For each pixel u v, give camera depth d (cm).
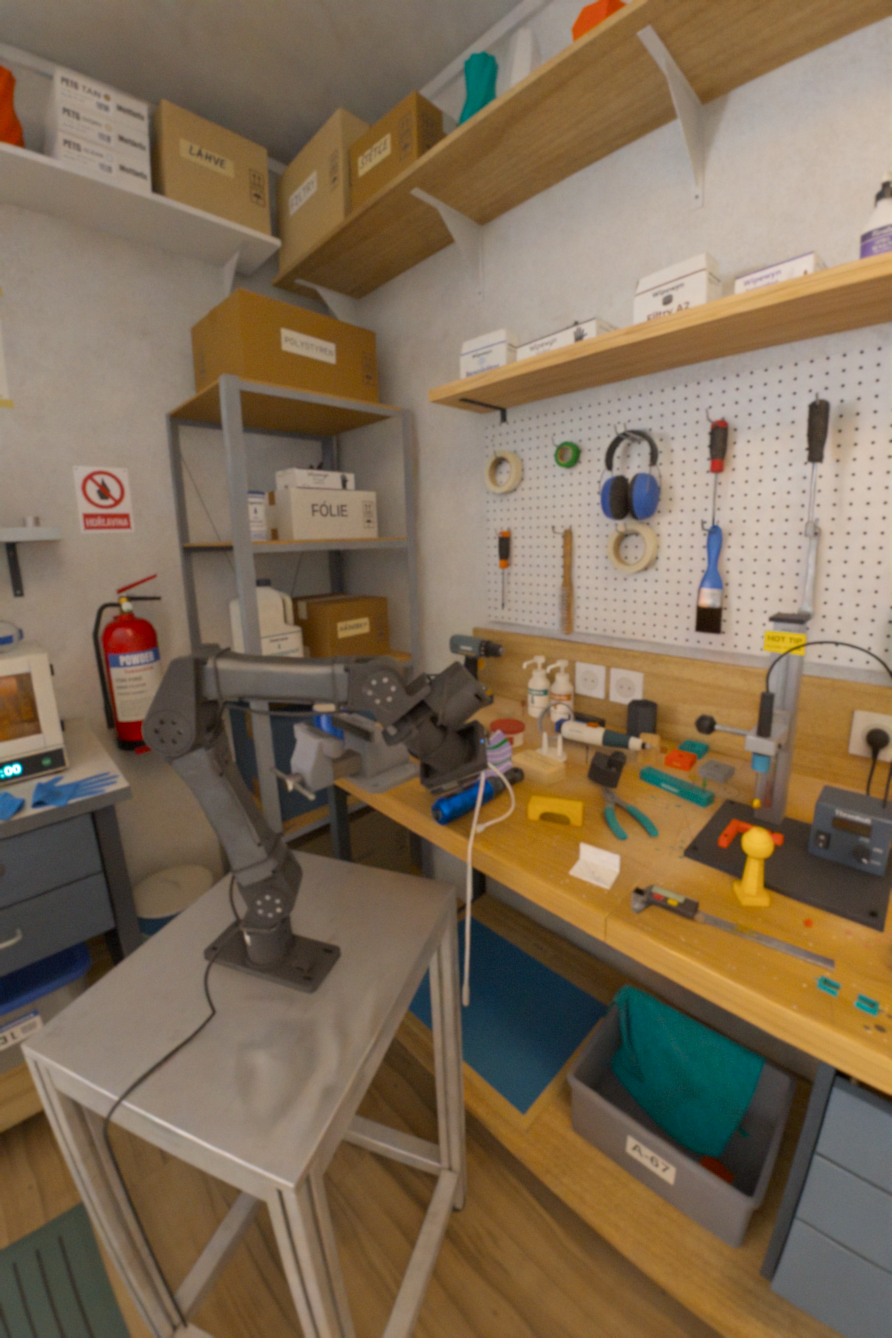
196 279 154.1
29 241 123.3
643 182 102.9
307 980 63.5
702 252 97.5
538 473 130.3
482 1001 123.2
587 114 95.3
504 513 140.1
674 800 89.4
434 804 83.8
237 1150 44.4
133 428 147.1
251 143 139.2
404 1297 72.7
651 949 58.0
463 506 153.9
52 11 104.7
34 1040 54.3
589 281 115.1
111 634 137.4
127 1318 74.1
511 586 142.1
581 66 84.1
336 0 110.9
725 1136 90.6
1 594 128.9
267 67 128.6
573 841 78.3
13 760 101.0
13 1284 75.5
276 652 149.1
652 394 106.8
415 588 167.9
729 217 93.0
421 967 70.5
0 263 119.8
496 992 125.7
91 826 99.0
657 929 59.6
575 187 113.6
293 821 148.4
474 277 138.1
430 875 194.8
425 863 185.4
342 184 130.3
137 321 144.2
